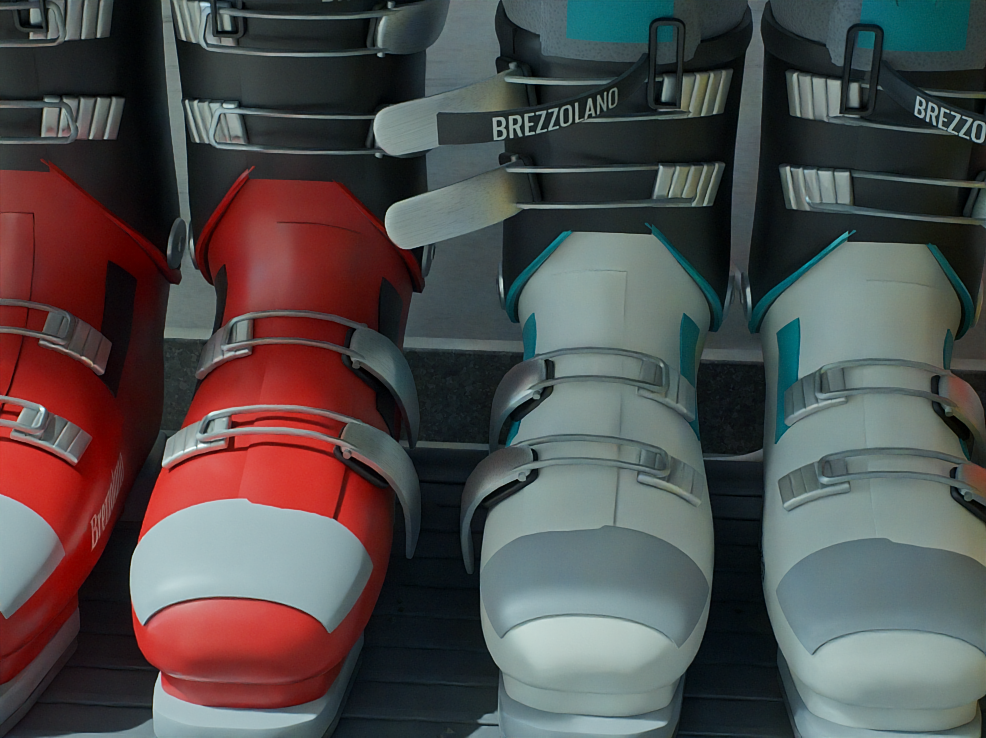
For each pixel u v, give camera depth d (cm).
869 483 89.9
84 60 92.6
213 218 96.9
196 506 87.7
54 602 87.6
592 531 87.4
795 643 85.1
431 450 117.0
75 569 89.6
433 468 116.8
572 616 84.3
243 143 92.7
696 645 86.1
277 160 93.1
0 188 95.9
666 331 96.4
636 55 87.9
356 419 91.4
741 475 115.7
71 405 94.1
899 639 83.4
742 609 100.3
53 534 88.0
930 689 83.3
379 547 89.1
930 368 93.7
